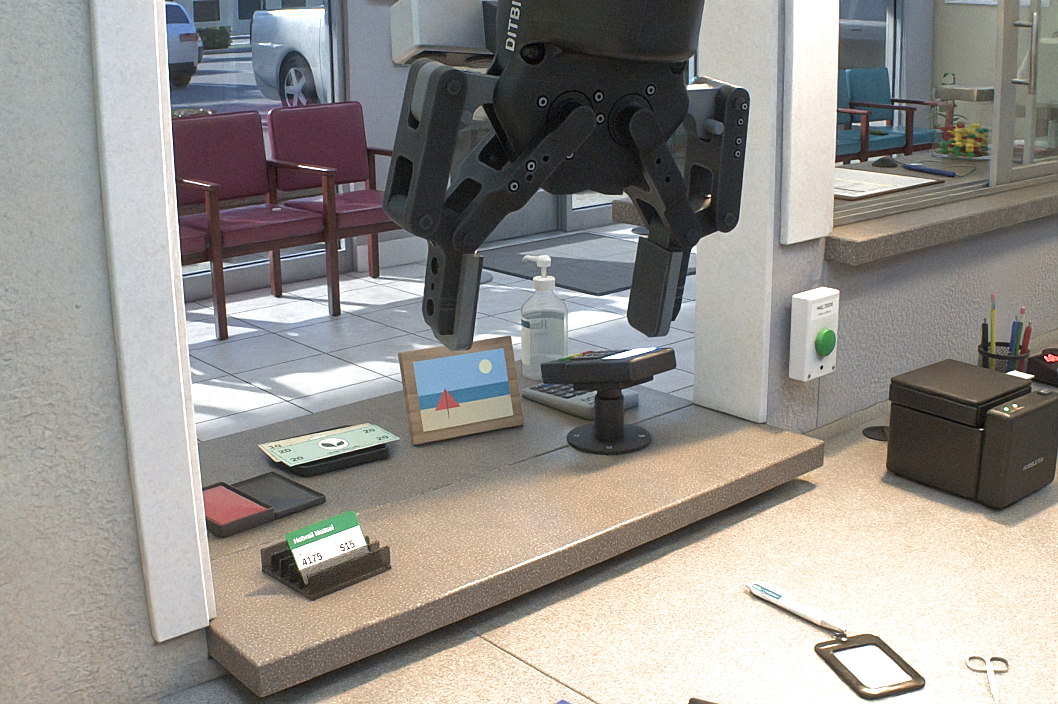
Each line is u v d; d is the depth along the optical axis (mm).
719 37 1555
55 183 941
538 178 434
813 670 1128
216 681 1121
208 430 4001
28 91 911
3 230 919
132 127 962
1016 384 1529
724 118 472
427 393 1572
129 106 956
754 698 1085
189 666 1108
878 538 1409
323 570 1193
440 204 424
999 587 1274
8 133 906
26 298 943
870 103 8485
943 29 9478
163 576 1058
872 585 1294
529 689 1111
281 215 5285
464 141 9068
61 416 981
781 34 1506
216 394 4375
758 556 1374
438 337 463
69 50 926
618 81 443
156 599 1057
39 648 1002
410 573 1215
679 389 4369
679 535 1435
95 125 954
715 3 1549
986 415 1458
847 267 1697
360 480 1456
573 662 1157
